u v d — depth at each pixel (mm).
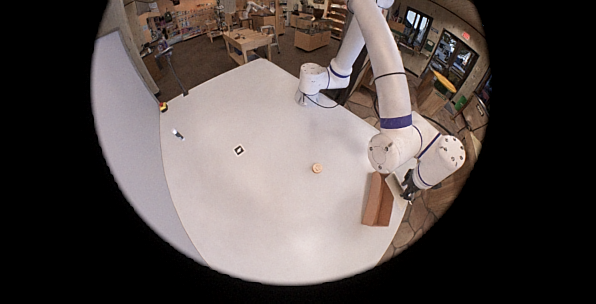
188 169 419
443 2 1021
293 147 626
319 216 328
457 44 1267
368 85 1956
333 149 614
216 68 2562
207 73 2389
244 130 688
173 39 4398
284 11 3898
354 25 472
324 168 528
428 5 1619
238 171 487
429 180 109
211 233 191
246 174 481
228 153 556
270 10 3561
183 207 241
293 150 611
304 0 4735
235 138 637
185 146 521
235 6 6192
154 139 423
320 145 637
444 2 981
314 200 395
